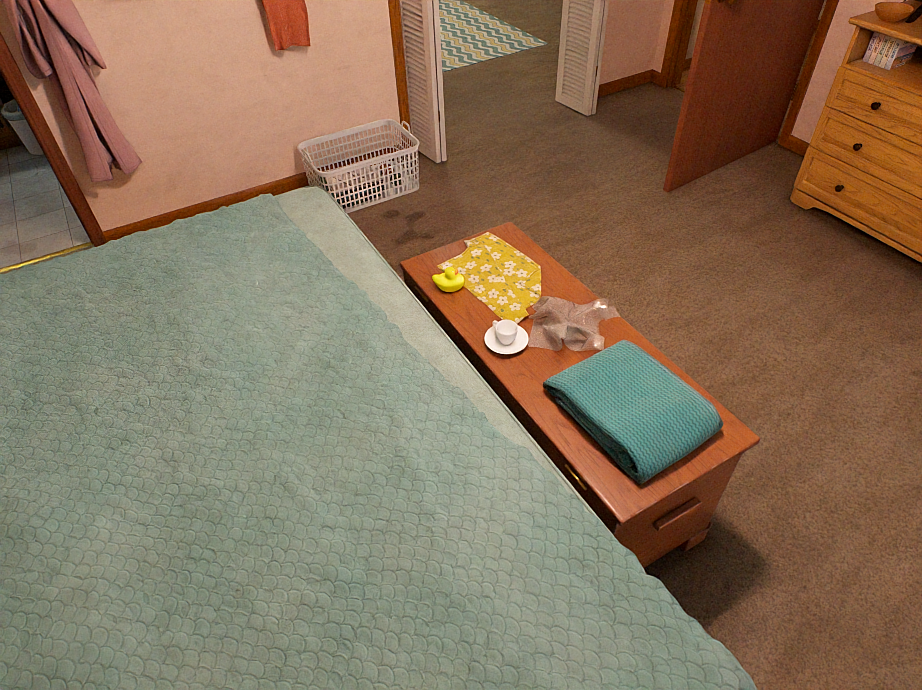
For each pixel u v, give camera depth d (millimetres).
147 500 1282
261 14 2821
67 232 3176
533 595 1122
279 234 1933
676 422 1510
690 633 1076
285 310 1685
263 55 2929
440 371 1526
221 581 1156
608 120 3870
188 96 2872
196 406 1454
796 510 1966
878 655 1661
